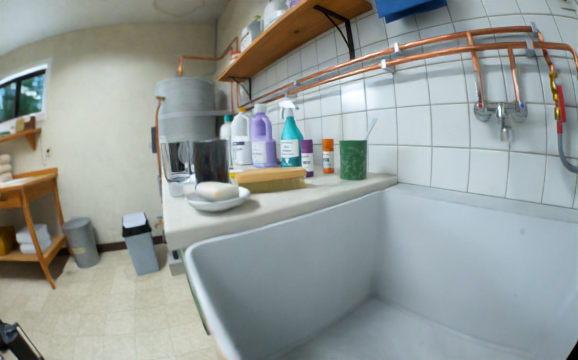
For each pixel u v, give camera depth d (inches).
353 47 24.76
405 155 21.27
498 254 9.15
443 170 17.45
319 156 33.97
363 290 18.92
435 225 14.54
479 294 9.82
